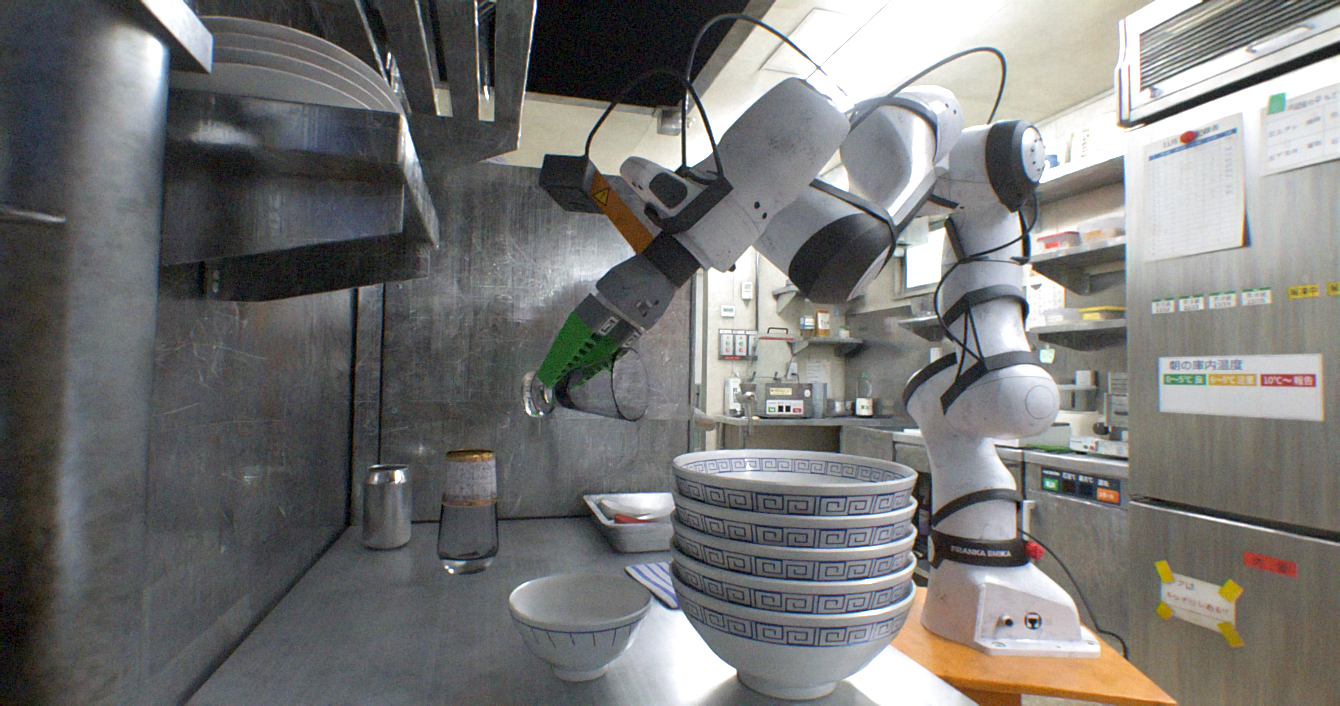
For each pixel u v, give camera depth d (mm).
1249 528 1274
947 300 888
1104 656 794
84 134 239
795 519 427
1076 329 2472
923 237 3678
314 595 686
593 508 970
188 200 348
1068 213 2815
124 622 253
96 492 242
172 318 436
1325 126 1164
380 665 525
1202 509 1414
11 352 227
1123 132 2337
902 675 523
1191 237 1389
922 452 2832
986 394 799
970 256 852
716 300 4357
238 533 564
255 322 591
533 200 1102
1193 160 1392
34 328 229
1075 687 711
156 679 428
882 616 436
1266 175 1253
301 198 363
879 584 435
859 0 2055
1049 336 2672
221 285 502
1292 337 1211
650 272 524
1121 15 2097
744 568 443
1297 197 1208
